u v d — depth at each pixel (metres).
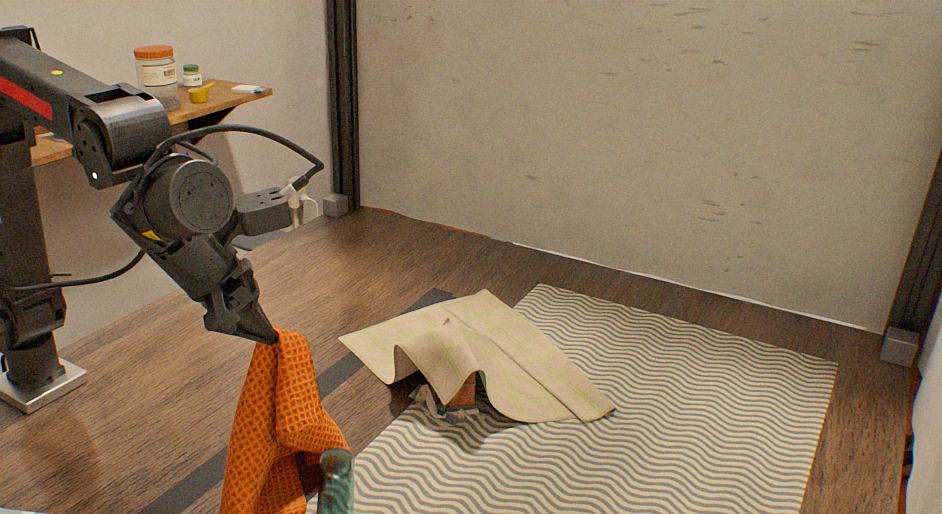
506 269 1.324
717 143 1.157
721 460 0.875
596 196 1.302
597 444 0.902
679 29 1.134
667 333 1.125
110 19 2.200
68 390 1.009
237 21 2.611
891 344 1.041
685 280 1.261
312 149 3.117
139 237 0.665
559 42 1.238
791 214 1.136
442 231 1.476
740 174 1.157
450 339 0.927
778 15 1.056
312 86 3.023
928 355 1.009
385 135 1.512
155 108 0.673
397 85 1.450
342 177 1.558
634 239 1.288
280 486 0.842
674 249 1.258
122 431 0.936
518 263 1.345
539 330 1.124
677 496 0.823
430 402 0.968
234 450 0.770
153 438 0.924
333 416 0.958
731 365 1.048
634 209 1.268
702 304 1.205
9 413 0.972
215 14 2.522
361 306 1.212
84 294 2.351
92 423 0.951
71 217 2.248
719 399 0.979
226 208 0.647
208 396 1.000
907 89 1.001
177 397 0.998
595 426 0.932
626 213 1.276
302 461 0.883
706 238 1.216
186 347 1.108
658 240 1.269
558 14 1.222
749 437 0.911
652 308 1.195
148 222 0.640
